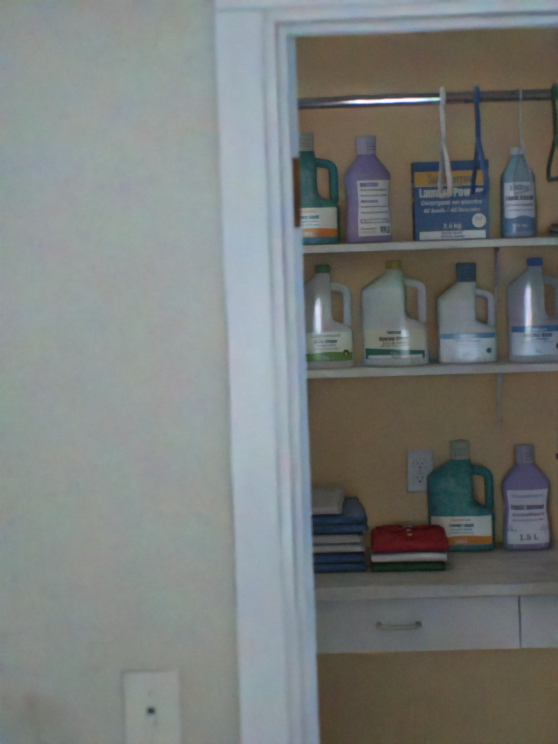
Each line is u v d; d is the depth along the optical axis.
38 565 2.273
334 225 4.834
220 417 2.248
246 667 2.260
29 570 2.274
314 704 2.452
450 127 4.959
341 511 4.760
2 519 2.270
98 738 2.288
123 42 2.215
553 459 5.022
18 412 2.258
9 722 2.291
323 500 4.792
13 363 2.253
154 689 2.275
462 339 4.825
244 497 2.243
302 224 4.823
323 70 4.960
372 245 4.745
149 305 2.240
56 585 2.274
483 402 5.017
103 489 2.262
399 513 5.052
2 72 2.224
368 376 4.775
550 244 4.727
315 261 5.004
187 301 2.238
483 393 5.015
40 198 2.235
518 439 5.022
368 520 5.057
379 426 5.035
